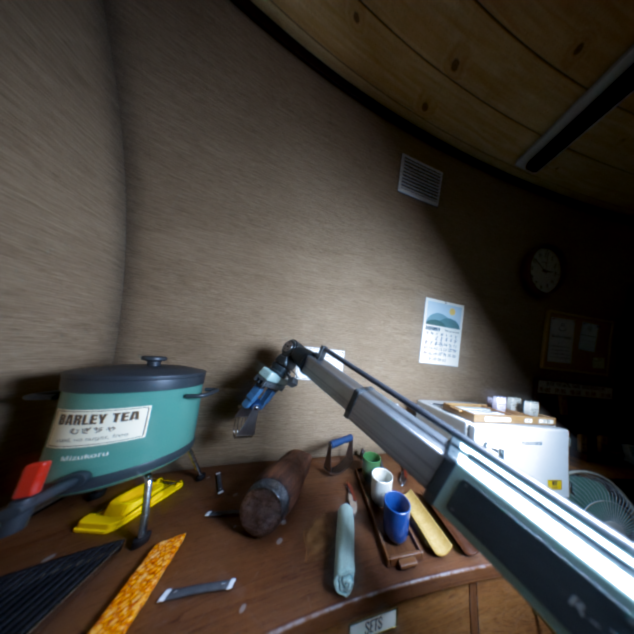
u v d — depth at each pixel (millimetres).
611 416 1302
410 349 895
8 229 431
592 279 1261
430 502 283
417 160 877
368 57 731
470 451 318
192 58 653
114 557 406
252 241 690
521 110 828
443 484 275
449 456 273
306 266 746
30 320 455
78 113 528
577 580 209
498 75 753
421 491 599
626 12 687
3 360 435
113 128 587
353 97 791
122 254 592
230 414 676
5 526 336
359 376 820
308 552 413
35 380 471
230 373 674
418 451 308
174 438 472
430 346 927
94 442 395
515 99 802
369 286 828
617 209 1249
